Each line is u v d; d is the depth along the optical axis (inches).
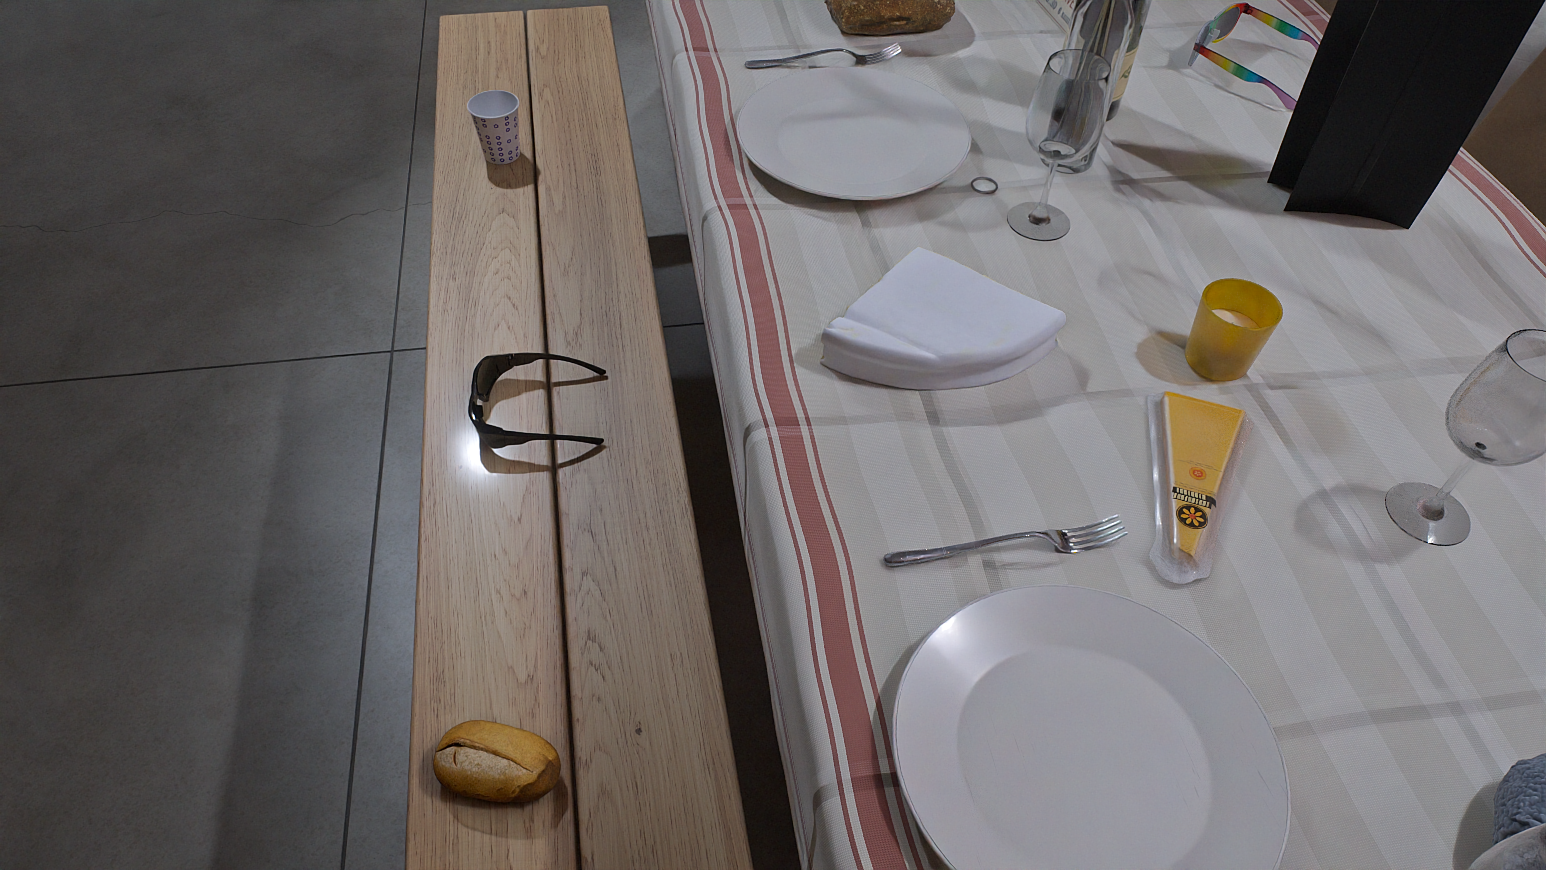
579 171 68.05
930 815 28.17
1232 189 48.09
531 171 67.99
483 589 47.42
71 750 60.77
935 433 38.07
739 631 66.78
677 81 53.63
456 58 76.68
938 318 39.65
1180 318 42.35
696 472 75.10
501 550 48.81
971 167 48.77
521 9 117.60
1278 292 43.51
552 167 68.26
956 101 52.37
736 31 56.31
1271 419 38.87
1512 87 62.80
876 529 35.23
